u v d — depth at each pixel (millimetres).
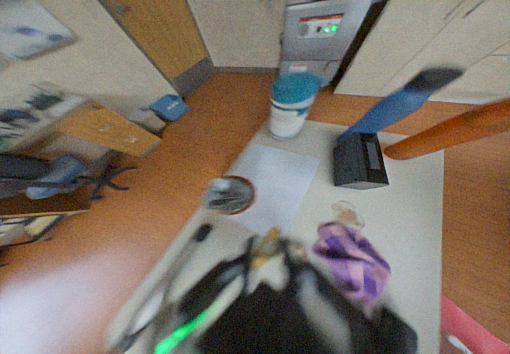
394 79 1128
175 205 1119
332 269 230
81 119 923
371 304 204
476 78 941
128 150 1270
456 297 616
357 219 269
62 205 1158
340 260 226
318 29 1001
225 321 63
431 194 269
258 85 1854
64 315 854
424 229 243
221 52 1938
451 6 722
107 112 1012
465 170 875
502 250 666
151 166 1407
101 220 1172
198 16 1604
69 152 1266
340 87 1409
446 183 856
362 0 826
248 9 1365
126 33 1201
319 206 294
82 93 1159
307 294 227
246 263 102
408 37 882
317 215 286
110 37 1140
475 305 596
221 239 295
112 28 1126
